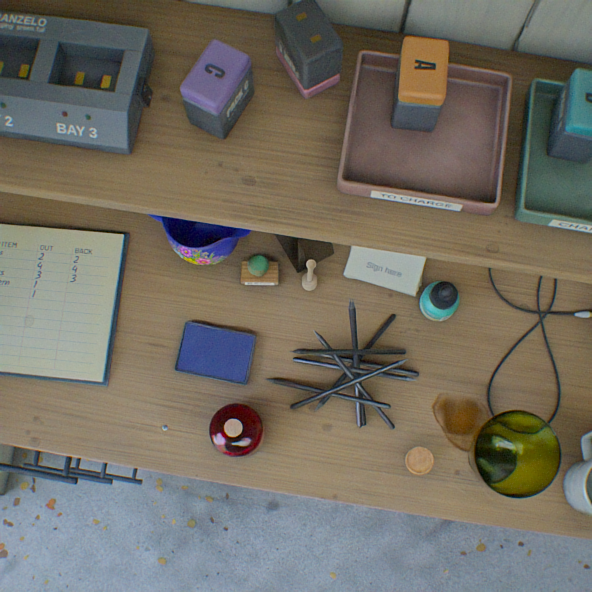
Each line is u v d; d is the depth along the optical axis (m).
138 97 0.828
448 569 1.938
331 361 1.150
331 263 1.182
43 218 1.196
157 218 1.155
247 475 1.114
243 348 1.141
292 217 0.841
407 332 1.160
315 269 1.180
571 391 1.141
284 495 1.977
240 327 1.161
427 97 0.781
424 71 0.785
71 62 0.852
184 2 0.897
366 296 1.171
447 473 1.115
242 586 1.928
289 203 0.844
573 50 0.866
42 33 0.826
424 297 1.133
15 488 1.977
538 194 0.843
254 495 1.977
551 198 0.843
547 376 1.146
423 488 1.111
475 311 1.167
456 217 0.842
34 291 1.158
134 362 1.149
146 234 1.191
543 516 1.102
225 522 1.962
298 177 0.851
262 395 1.139
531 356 1.152
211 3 0.896
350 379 1.114
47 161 0.854
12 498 1.971
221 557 1.943
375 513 1.968
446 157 0.852
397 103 0.803
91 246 1.173
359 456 1.120
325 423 1.131
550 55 0.884
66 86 0.813
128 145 0.833
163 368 1.147
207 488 1.980
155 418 1.131
